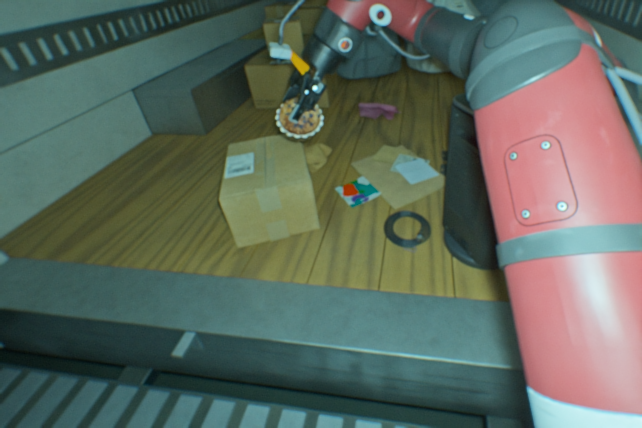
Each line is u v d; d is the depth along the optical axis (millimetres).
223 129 1405
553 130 219
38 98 979
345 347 609
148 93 1294
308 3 2199
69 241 876
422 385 641
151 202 1002
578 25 263
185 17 1557
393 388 664
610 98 224
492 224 653
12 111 918
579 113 217
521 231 214
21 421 698
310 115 685
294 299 698
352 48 601
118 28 1216
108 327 690
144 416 696
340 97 1652
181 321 668
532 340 196
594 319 173
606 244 180
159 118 1352
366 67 1780
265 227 815
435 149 1187
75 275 779
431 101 1555
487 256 701
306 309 678
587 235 185
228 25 1922
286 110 683
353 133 1320
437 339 614
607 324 169
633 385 157
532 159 221
